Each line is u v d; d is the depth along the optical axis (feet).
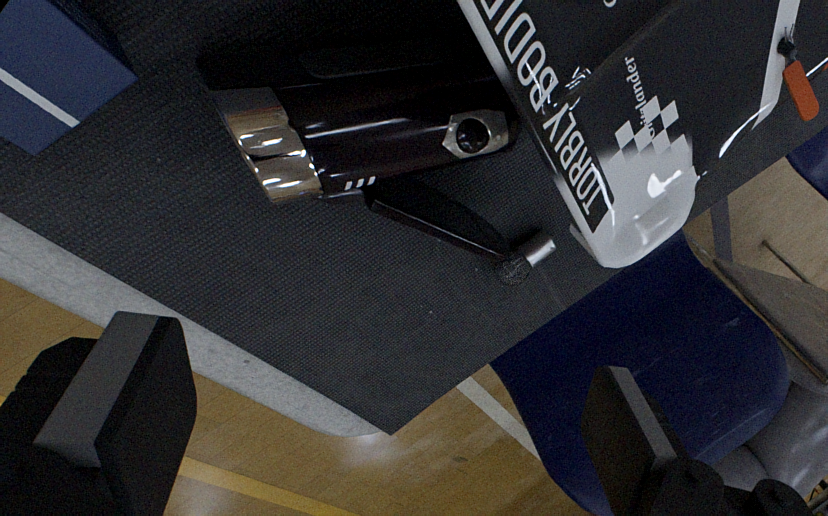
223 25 0.691
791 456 5.817
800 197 5.917
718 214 5.305
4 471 0.199
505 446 6.107
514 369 2.661
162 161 0.752
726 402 2.740
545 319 1.431
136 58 0.669
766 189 5.463
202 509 4.249
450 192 1.020
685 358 2.760
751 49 0.785
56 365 0.267
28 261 0.759
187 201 0.800
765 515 0.357
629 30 0.635
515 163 1.055
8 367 2.855
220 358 1.010
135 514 0.255
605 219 0.810
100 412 0.241
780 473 5.990
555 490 7.669
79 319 2.878
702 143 0.839
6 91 0.558
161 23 0.660
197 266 0.867
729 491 0.387
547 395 2.639
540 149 0.645
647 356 2.752
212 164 0.785
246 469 4.211
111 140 0.709
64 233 0.748
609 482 0.420
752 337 2.777
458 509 6.499
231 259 0.888
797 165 3.103
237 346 1.012
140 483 0.261
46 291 0.795
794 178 5.601
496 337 1.374
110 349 0.269
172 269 0.851
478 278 1.206
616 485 0.409
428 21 0.809
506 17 0.537
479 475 6.227
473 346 1.350
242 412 3.825
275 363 1.066
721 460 5.561
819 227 6.624
